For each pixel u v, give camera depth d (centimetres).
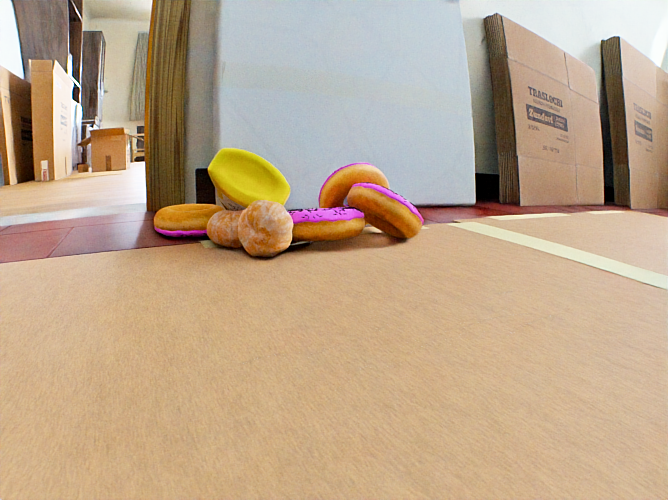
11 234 47.9
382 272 35.2
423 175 80.0
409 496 11.0
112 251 39.2
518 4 101.4
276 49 61.6
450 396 16.7
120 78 582.4
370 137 72.7
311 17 63.8
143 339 20.7
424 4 75.9
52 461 10.7
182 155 68.3
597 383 16.6
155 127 64.4
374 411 15.7
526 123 97.6
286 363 19.4
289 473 12.0
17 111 180.3
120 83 585.3
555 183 107.6
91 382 15.8
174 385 16.7
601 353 19.6
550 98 104.1
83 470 10.6
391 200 43.1
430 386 17.5
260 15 59.2
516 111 95.0
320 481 11.7
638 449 11.7
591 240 55.1
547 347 20.9
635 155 133.9
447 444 13.5
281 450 13.2
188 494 10.5
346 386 17.5
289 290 29.9
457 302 28.3
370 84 71.4
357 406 16.0
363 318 25.2
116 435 12.7
